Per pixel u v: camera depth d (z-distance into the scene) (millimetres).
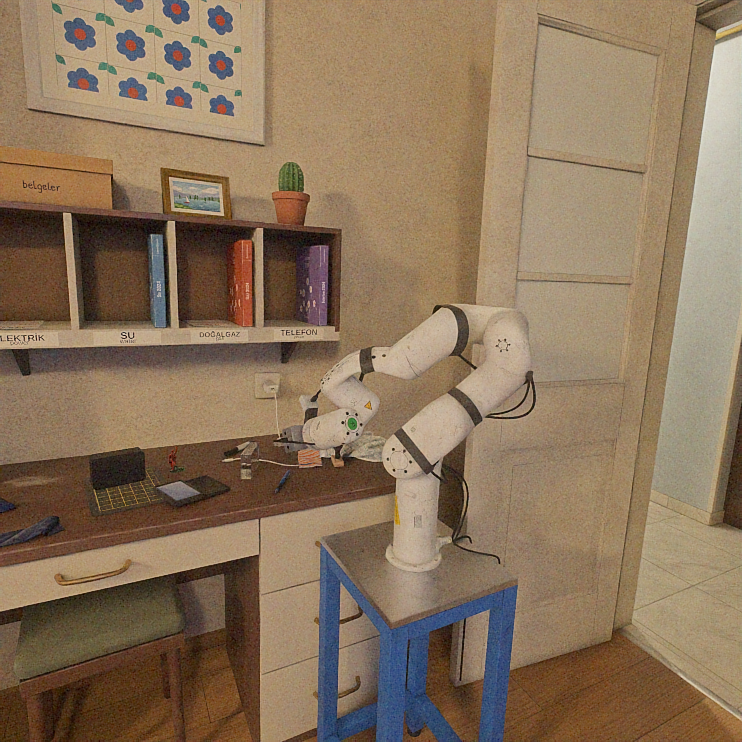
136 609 1239
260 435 1683
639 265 1552
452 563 1101
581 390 1558
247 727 1433
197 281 1500
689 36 1462
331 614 1202
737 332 2585
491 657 1089
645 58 1440
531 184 1378
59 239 1324
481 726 1133
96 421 1446
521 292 1431
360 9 1585
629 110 1453
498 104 1281
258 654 1264
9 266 1285
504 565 1579
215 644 1735
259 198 1545
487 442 1462
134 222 1303
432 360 983
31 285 1314
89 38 1275
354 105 1631
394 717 950
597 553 1733
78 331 1179
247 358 1616
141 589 1316
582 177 1435
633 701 1571
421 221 1821
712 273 2681
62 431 1411
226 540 1148
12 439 1359
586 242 1482
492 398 958
